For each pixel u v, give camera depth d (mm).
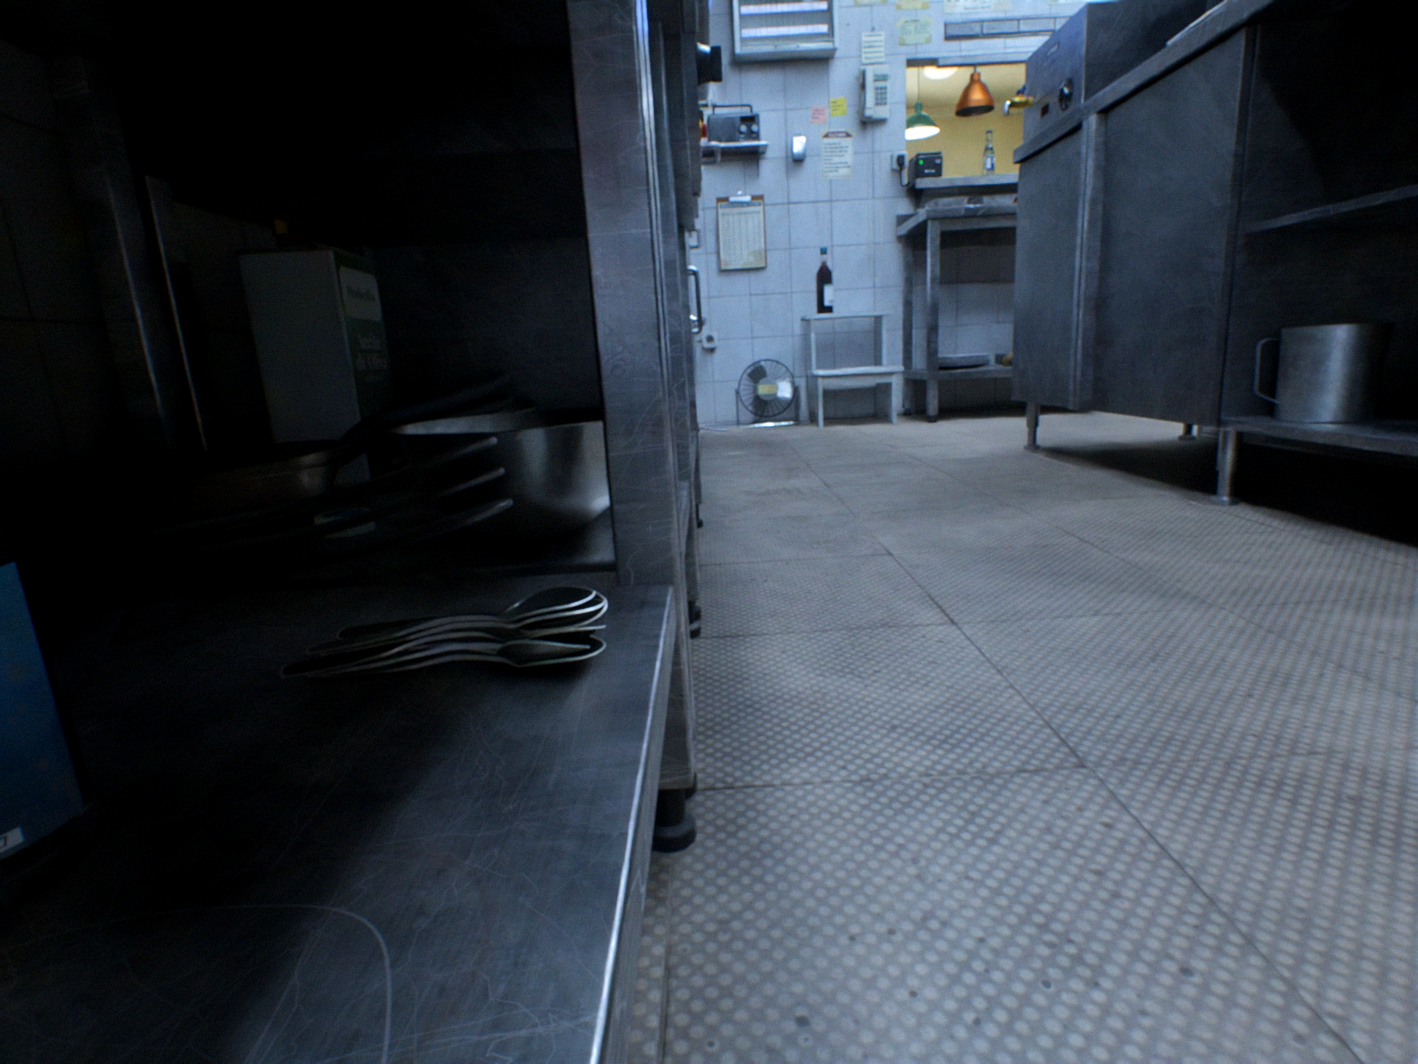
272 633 420
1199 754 600
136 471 747
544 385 1491
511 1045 156
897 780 590
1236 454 1403
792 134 3369
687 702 494
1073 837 510
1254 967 398
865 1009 387
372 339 1010
